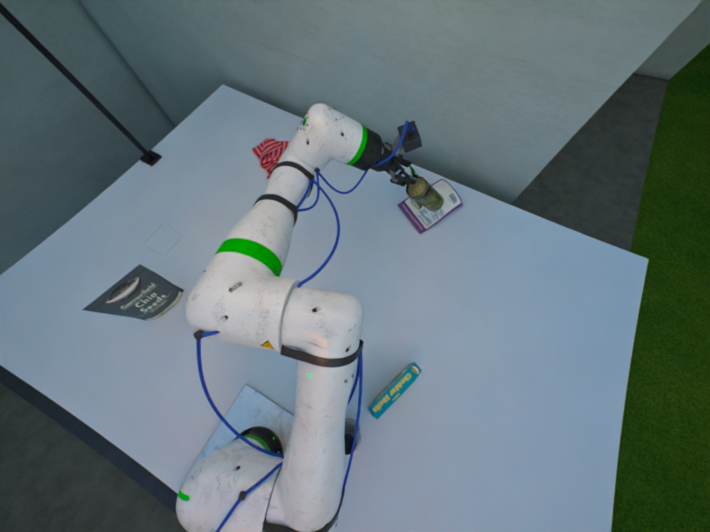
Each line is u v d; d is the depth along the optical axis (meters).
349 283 0.957
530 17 0.698
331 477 0.495
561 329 0.894
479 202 1.082
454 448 0.770
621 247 1.924
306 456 0.479
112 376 0.847
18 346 0.884
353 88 1.091
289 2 0.940
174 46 1.392
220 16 1.118
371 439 0.779
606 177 2.151
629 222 1.998
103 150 1.801
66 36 1.487
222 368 0.852
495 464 0.757
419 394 0.822
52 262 0.991
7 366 0.863
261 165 1.136
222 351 0.872
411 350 0.871
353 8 0.860
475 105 0.925
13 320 0.915
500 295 0.938
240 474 0.546
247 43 1.158
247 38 1.138
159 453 0.771
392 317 0.911
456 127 1.022
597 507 0.728
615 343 0.878
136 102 1.850
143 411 0.810
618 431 0.789
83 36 1.536
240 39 1.159
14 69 1.391
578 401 0.815
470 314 0.913
